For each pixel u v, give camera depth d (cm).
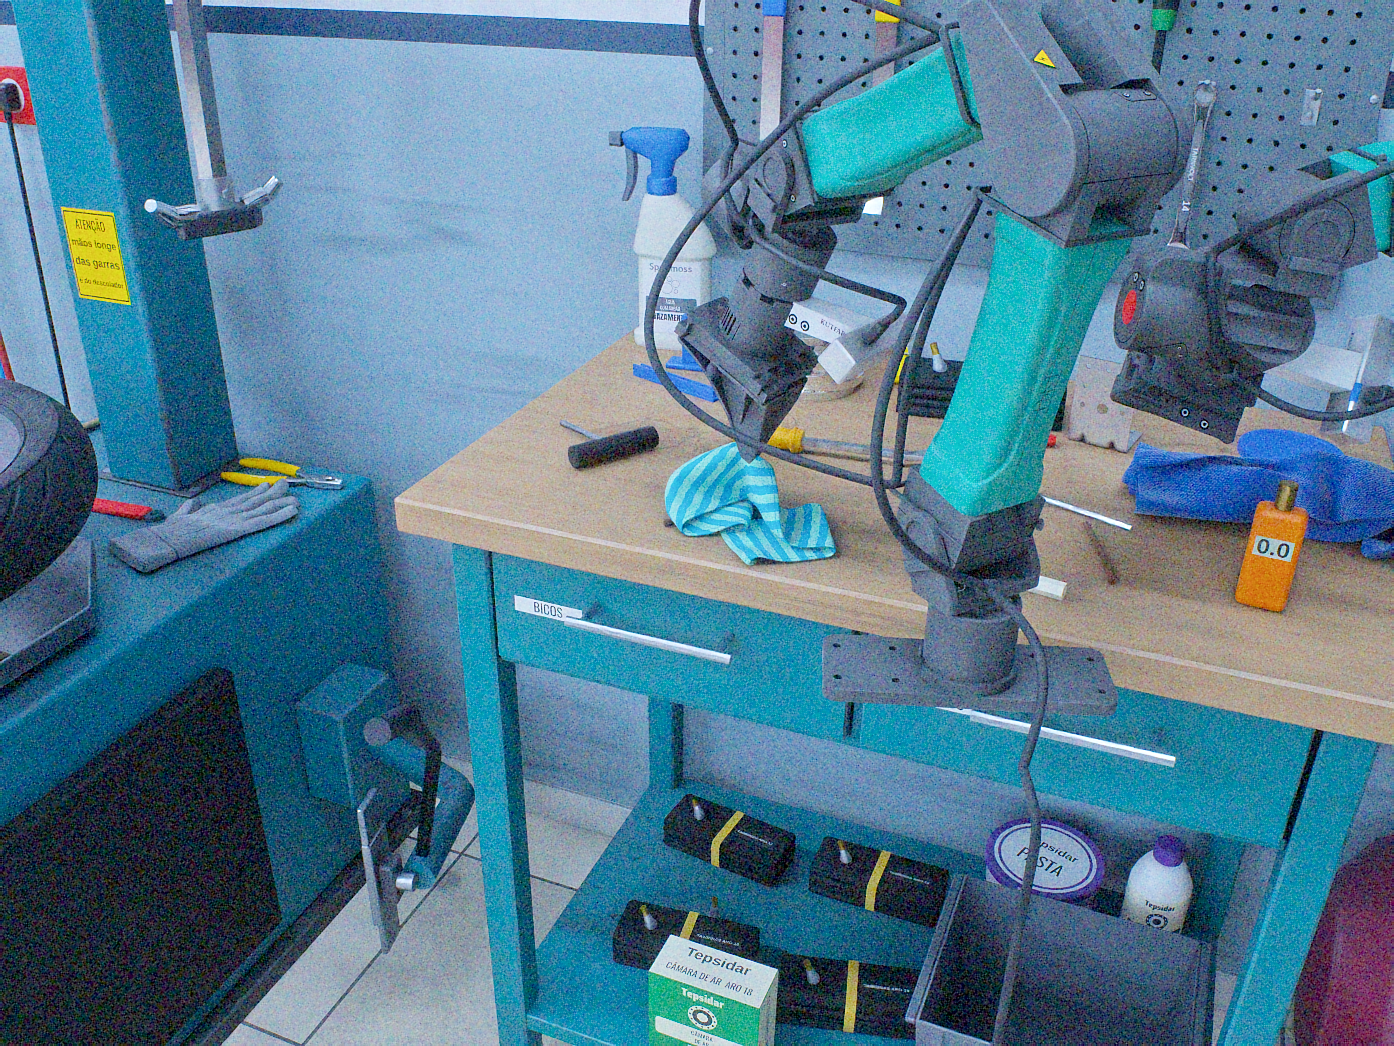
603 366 142.3
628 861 168.2
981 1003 146.4
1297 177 79.6
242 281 181.0
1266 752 93.8
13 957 125.5
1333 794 93.6
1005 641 82.5
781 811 177.6
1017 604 83.0
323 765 171.1
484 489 113.5
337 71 159.8
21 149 186.6
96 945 136.6
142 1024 146.0
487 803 130.6
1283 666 88.9
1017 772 103.2
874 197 86.4
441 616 194.7
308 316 179.1
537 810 204.6
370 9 154.2
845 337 89.0
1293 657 89.9
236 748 153.8
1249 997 104.5
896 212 138.5
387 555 193.5
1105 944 144.9
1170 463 109.0
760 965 135.3
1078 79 64.0
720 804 178.8
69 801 129.2
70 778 131.7
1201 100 121.7
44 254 194.2
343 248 171.5
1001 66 64.9
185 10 127.7
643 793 181.0
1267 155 121.6
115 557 154.6
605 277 158.0
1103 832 165.2
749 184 91.6
